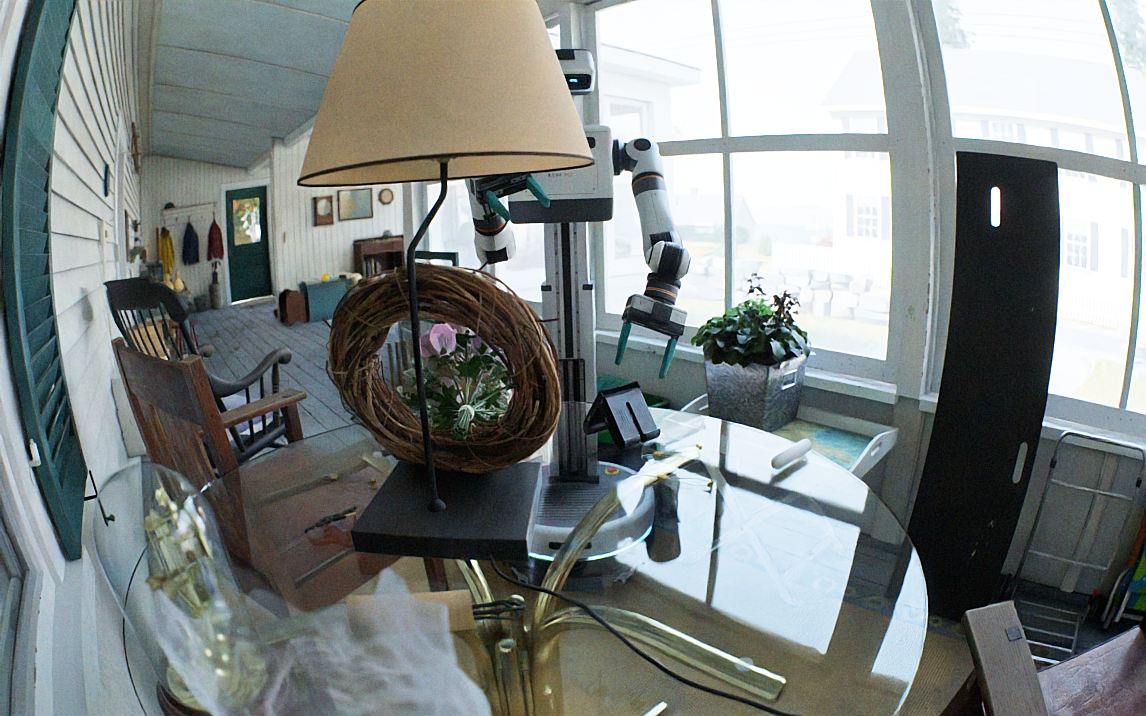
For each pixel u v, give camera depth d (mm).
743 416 1833
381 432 865
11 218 472
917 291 1542
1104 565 1046
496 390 1045
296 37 3337
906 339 1598
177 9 2555
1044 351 1183
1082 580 1118
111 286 1555
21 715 205
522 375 760
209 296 8674
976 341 1363
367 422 854
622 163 1555
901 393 1635
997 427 1294
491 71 554
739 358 1720
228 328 6684
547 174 1541
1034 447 1190
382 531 707
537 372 770
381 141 530
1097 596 994
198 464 1056
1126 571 914
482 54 551
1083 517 1144
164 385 965
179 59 3482
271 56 3676
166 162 7627
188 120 5473
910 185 1490
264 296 9537
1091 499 1122
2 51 334
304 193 6858
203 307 8399
